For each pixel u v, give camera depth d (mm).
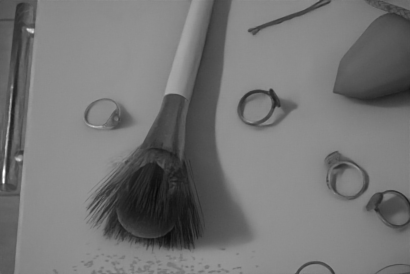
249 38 520
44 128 493
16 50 620
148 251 457
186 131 491
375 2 489
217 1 534
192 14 512
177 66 491
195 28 506
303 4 532
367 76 478
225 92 503
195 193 472
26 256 456
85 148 486
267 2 533
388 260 452
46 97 503
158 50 517
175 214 445
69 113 497
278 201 469
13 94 603
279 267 451
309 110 496
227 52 516
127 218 440
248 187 474
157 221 439
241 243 458
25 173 480
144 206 429
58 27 526
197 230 447
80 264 454
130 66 512
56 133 491
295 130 490
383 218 456
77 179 477
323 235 460
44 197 472
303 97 500
